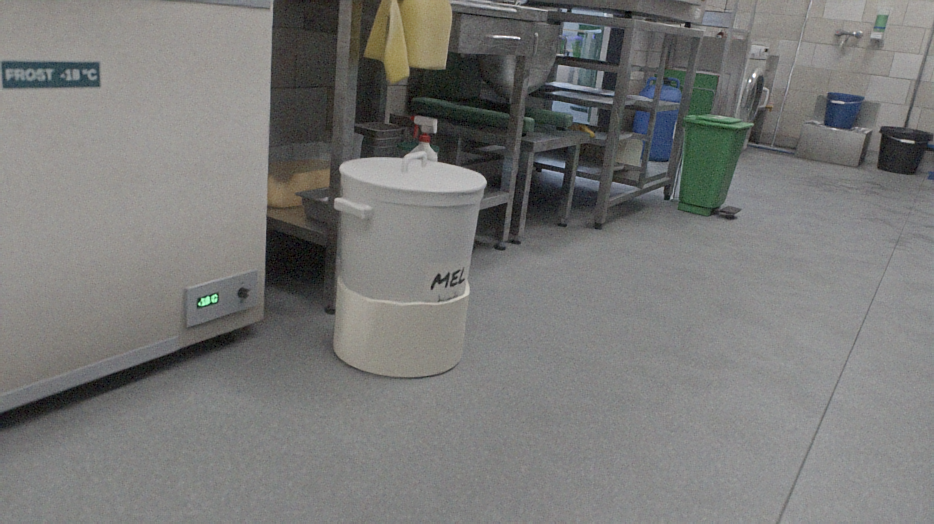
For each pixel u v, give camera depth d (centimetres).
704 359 206.4
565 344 205.7
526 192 286.7
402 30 186.2
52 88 129.4
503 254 278.1
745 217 383.8
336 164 195.5
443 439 153.2
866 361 217.8
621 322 225.9
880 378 207.2
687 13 354.0
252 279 179.2
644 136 355.5
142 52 141.7
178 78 149.6
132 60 140.4
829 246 344.7
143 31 140.8
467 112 294.4
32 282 135.1
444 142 356.4
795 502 145.6
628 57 305.4
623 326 223.0
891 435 176.1
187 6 147.2
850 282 292.9
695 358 206.3
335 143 194.2
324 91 280.9
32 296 135.7
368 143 279.2
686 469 152.5
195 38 150.5
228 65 158.9
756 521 138.4
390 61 184.7
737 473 153.2
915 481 157.8
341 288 178.0
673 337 219.1
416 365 175.9
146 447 139.5
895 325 250.6
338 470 139.2
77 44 131.1
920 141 587.3
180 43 148.0
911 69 615.9
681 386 188.7
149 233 153.0
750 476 152.6
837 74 644.7
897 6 612.3
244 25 159.7
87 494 125.2
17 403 138.1
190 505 125.4
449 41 223.5
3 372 134.8
